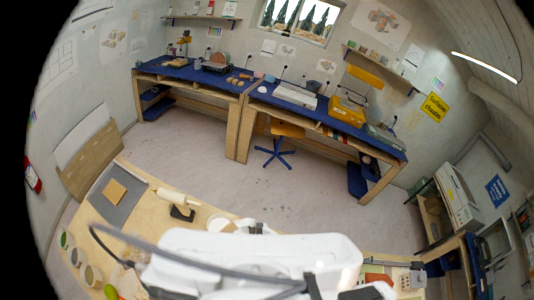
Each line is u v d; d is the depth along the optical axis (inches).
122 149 53.42
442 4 24.99
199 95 81.71
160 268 3.41
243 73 65.01
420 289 24.65
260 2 50.42
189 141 73.27
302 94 61.30
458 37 34.26
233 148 70.31
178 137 72.26
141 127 66.48
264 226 8.15
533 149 18.48
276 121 70.08
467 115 60.33
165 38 56.76
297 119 59.87
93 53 18.90
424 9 35.37
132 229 17.46
